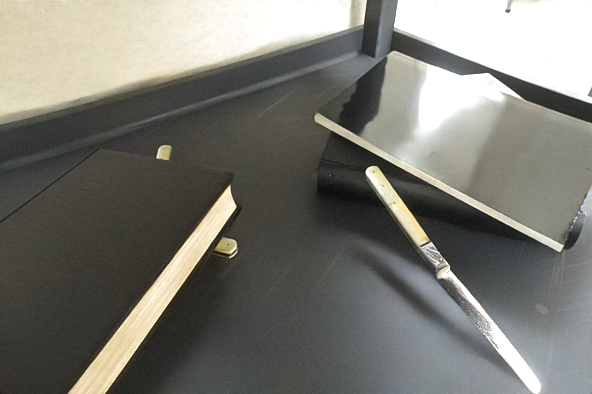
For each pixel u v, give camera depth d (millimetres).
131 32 433
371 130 368
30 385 192
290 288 293
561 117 384
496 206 310
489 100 401
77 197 299
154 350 256
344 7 608
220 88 490
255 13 516
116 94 450
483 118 382
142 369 247
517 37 2187
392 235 336
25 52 385
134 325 232
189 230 259
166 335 263
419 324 275
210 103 487
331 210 356
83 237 265
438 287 299
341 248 323
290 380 244
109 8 411
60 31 394
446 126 374
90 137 418
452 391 244
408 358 257
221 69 486
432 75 431
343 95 405
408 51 593
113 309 218
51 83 407
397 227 343
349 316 277
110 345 217
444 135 366
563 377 255
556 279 309
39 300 229
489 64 516
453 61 544
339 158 359
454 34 2214
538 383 249
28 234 273
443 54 552
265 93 514
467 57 531
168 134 436
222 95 496
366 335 268
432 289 297
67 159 397
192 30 473
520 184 326
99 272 240
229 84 496
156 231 262
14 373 197
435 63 565
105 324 211
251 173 391
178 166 318
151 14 438
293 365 251
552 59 1508
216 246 291
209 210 277
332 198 368
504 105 396
